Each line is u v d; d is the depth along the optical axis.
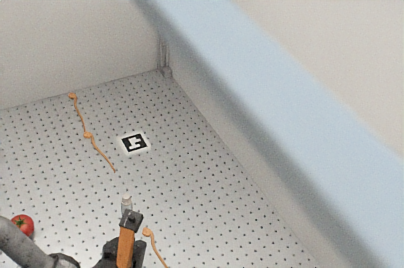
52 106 1.518
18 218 1.166
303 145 0.175
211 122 1.485
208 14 0.233
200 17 0.231
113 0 1.435
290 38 1.017
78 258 1.151
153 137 1.447
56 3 1.357
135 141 1.431
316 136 0.178
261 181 1.311
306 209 0.170
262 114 0.185
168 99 1.572
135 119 1.497
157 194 1.298
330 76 0.940
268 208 1.286
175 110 1.540
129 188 1.307
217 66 0.205
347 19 0.857
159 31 0.243
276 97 0.193
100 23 1.464
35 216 1.227
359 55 0.856
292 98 0.193
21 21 1.342
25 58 1.419
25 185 1.299
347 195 0.159
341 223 0.154
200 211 1.267
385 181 0.165
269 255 1.193
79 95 1.561
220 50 0.213
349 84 0.900
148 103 1.553
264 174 1.285
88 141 1.421
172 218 1.247
